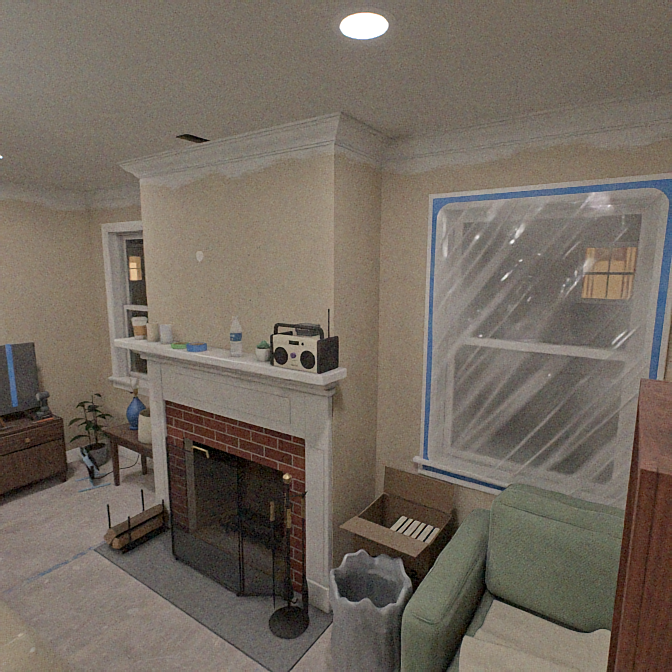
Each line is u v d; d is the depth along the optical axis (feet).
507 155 6.566
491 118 6.280
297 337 6.728
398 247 7.743
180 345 8.391
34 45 4.237
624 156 5.777
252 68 4.714
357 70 4.751
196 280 8.637
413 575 6.836
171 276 9.060
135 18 3.764
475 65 4.620
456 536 6.459
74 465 13.220
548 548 5.598
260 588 8.203
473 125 6.480
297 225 7.079
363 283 7.572
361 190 7.243
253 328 7.931
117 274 13.176
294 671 6.554
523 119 6.140
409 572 6.870
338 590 5.995
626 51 4.305
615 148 5.820
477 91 5.309
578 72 4.776
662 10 3.613
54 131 6.987
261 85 5.159
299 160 6.894
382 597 6.736
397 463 8.323
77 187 12.093
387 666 5.872
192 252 8.597
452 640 5.244
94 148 8.004
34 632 4.724
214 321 8.496
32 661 4.360
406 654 5.133
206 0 3.503
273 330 6.979
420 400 7.886
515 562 5.789
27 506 10.980
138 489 11.831
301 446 7.585
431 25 3.854
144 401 12.878
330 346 6.629
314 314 7.118
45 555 9.138
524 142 6.397
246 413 8.179
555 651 5.155
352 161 6.947
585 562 5.369
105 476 12.549
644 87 5.169
